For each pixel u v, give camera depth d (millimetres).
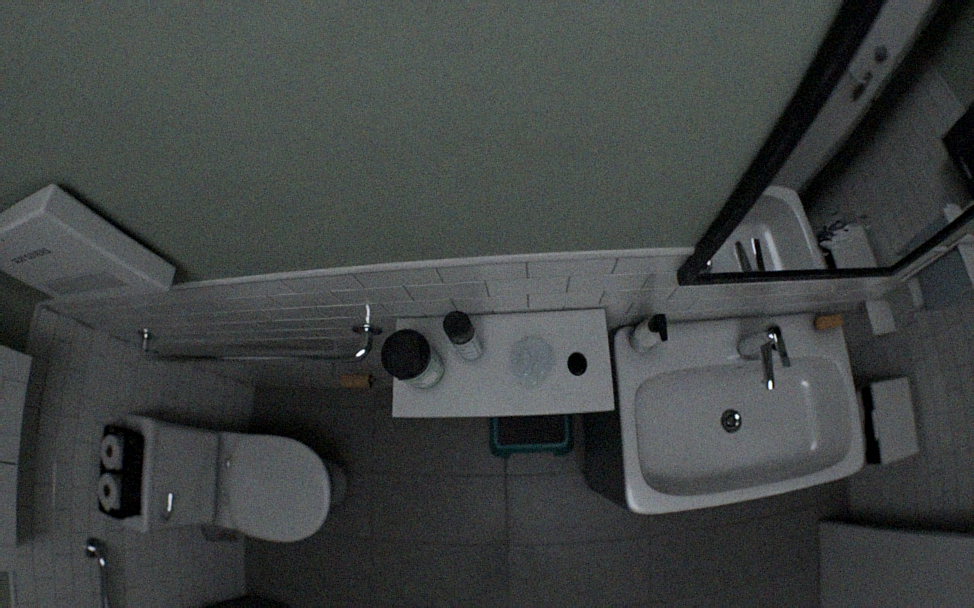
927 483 906
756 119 343
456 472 1666
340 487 1600
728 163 412
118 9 193
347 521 1624
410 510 1623
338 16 254
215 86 296
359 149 400
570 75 317
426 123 371
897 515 1032
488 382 825
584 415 1556
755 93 312
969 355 782
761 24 242
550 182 462
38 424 724
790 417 948
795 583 1275
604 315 849
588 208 512
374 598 1485
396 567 1533
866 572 966
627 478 839
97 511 872
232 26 243
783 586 1283
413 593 1485
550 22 268
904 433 1002
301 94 322
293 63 289
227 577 1426
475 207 510
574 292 782
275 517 1228
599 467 1210
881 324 810
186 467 1179
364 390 1841
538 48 291
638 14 254
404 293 772
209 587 1295
